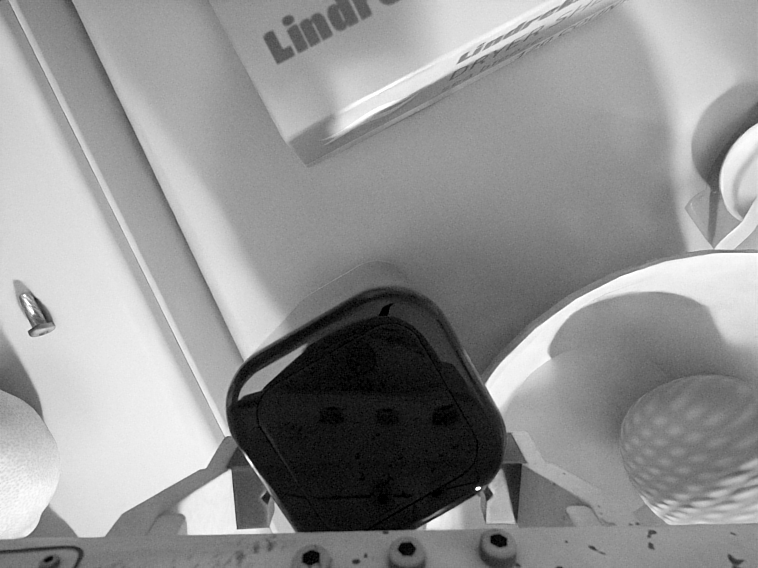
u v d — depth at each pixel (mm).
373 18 142
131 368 212
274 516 255
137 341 210
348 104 144
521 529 82
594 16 200
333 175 207
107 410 213
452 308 218
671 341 211
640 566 73
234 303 211
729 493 160
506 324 221
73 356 209
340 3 141
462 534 80
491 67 193
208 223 206
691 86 212
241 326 213
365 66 143
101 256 206
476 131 209
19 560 74
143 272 227
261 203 207
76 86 235
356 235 211
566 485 105
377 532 81
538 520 112
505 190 213
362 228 211
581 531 81
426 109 206
